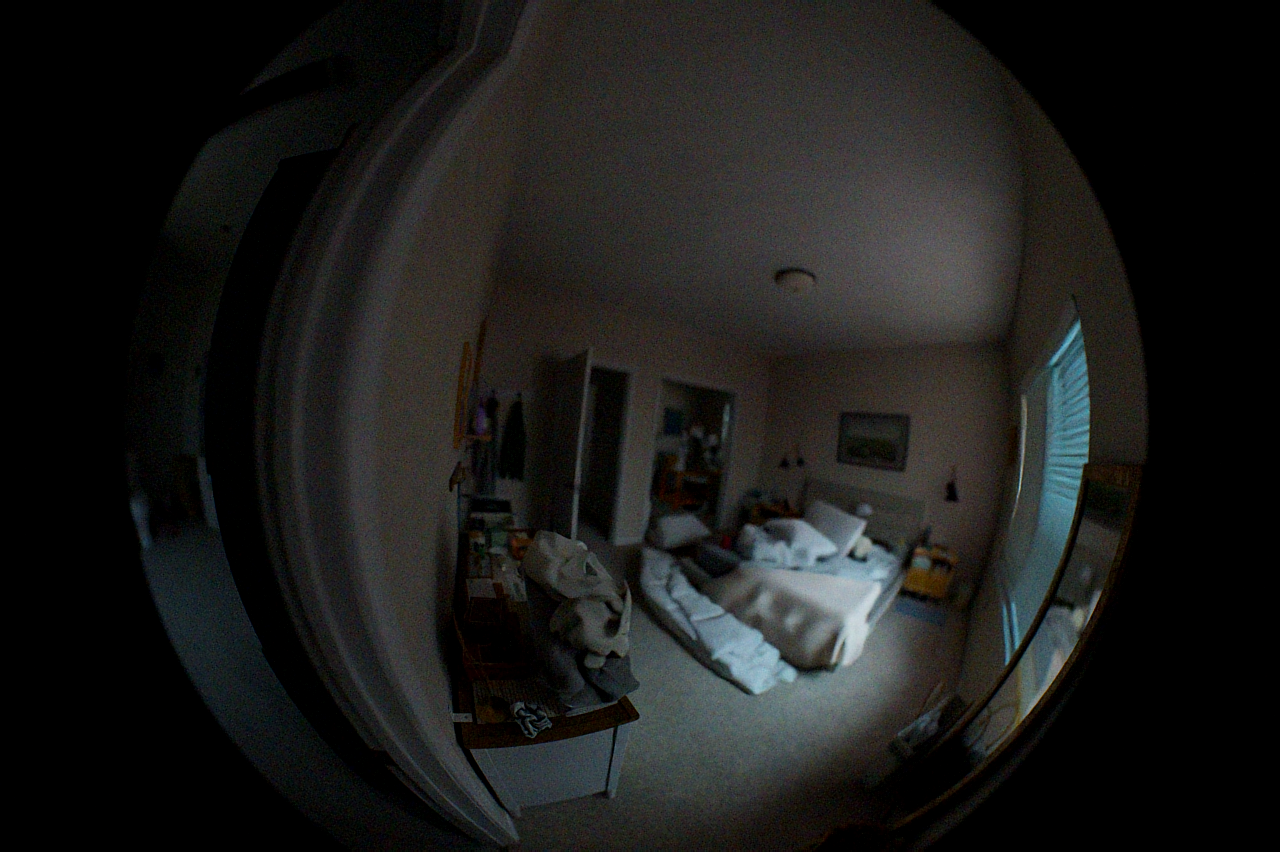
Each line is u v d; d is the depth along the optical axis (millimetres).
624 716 500
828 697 987
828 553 2120
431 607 488
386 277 197
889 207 870
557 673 418
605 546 3283
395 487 341
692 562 2558
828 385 3516
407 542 384
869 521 2690
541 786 393
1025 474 805
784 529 2546
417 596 393
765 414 4493
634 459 3420
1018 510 835
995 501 1369
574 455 2374
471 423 2201
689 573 2434
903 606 1684
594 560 695
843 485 3089
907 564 2072
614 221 1606
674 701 1146
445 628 600
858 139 582
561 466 2749
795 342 3471
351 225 152
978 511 1543
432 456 639
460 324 859
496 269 2086
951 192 524
